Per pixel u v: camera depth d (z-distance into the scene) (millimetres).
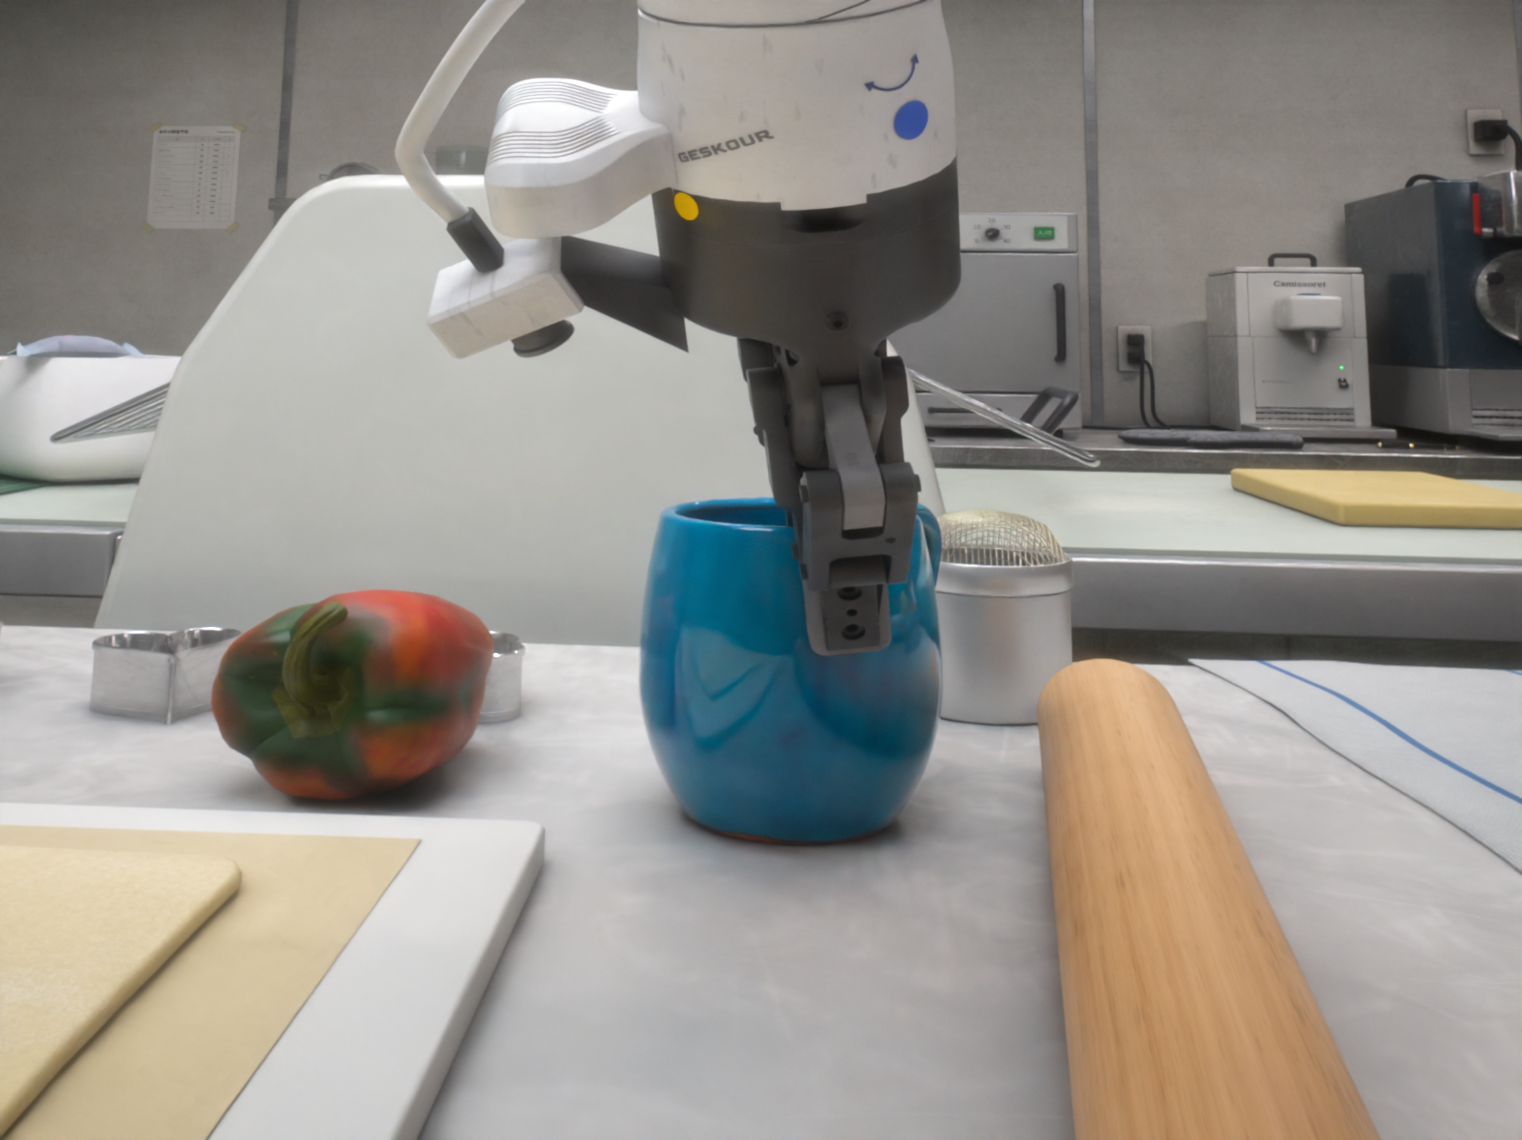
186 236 3491
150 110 3549
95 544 893
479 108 3471
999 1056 300
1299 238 3244
